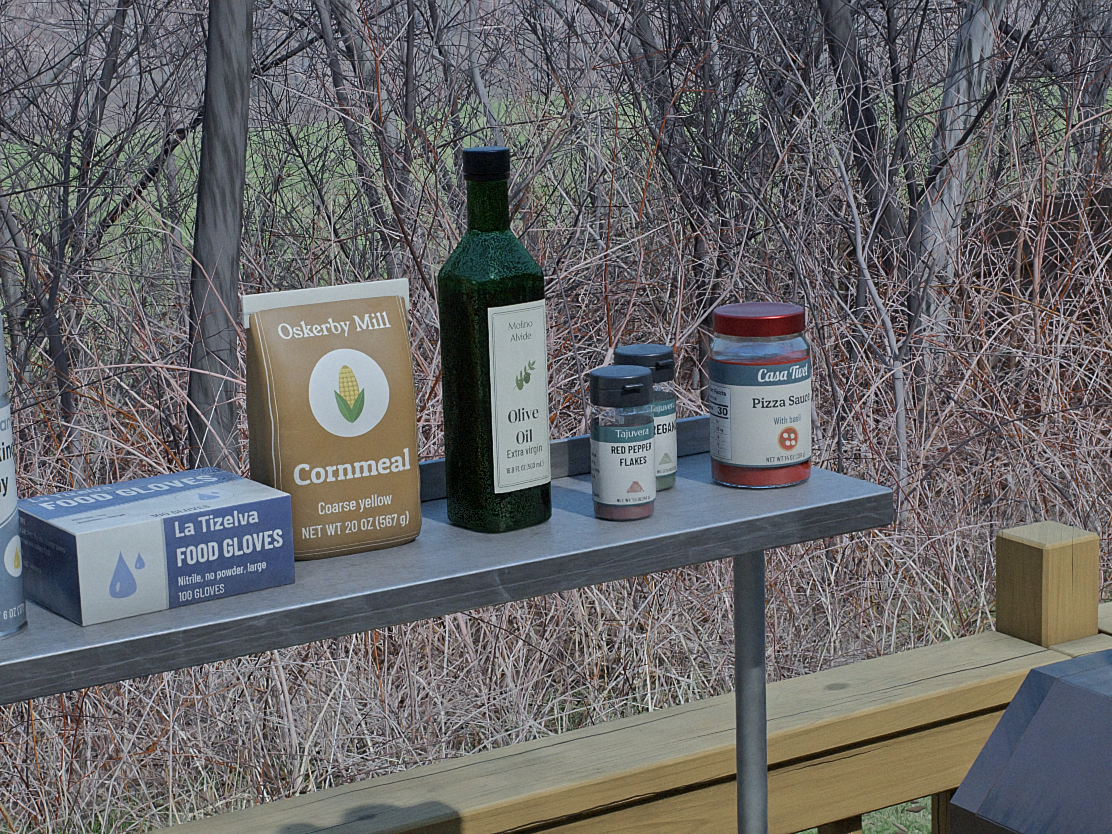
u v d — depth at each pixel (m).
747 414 1.765
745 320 1.755
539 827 2.409
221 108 9.466
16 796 7.185
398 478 1.638
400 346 1.637
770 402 1.762
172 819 7.597
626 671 8.735
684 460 1.882
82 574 1.481
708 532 1.687
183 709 8.341
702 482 1.809
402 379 1.632
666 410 1.771
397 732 7.917
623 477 1.691
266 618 1.512
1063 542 2.791
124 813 7.593
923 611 9.579
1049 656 2.757
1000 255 14.155
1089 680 2.013
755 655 1.915
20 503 1.555
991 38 13.004
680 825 2.504
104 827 7.416
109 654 1.459
